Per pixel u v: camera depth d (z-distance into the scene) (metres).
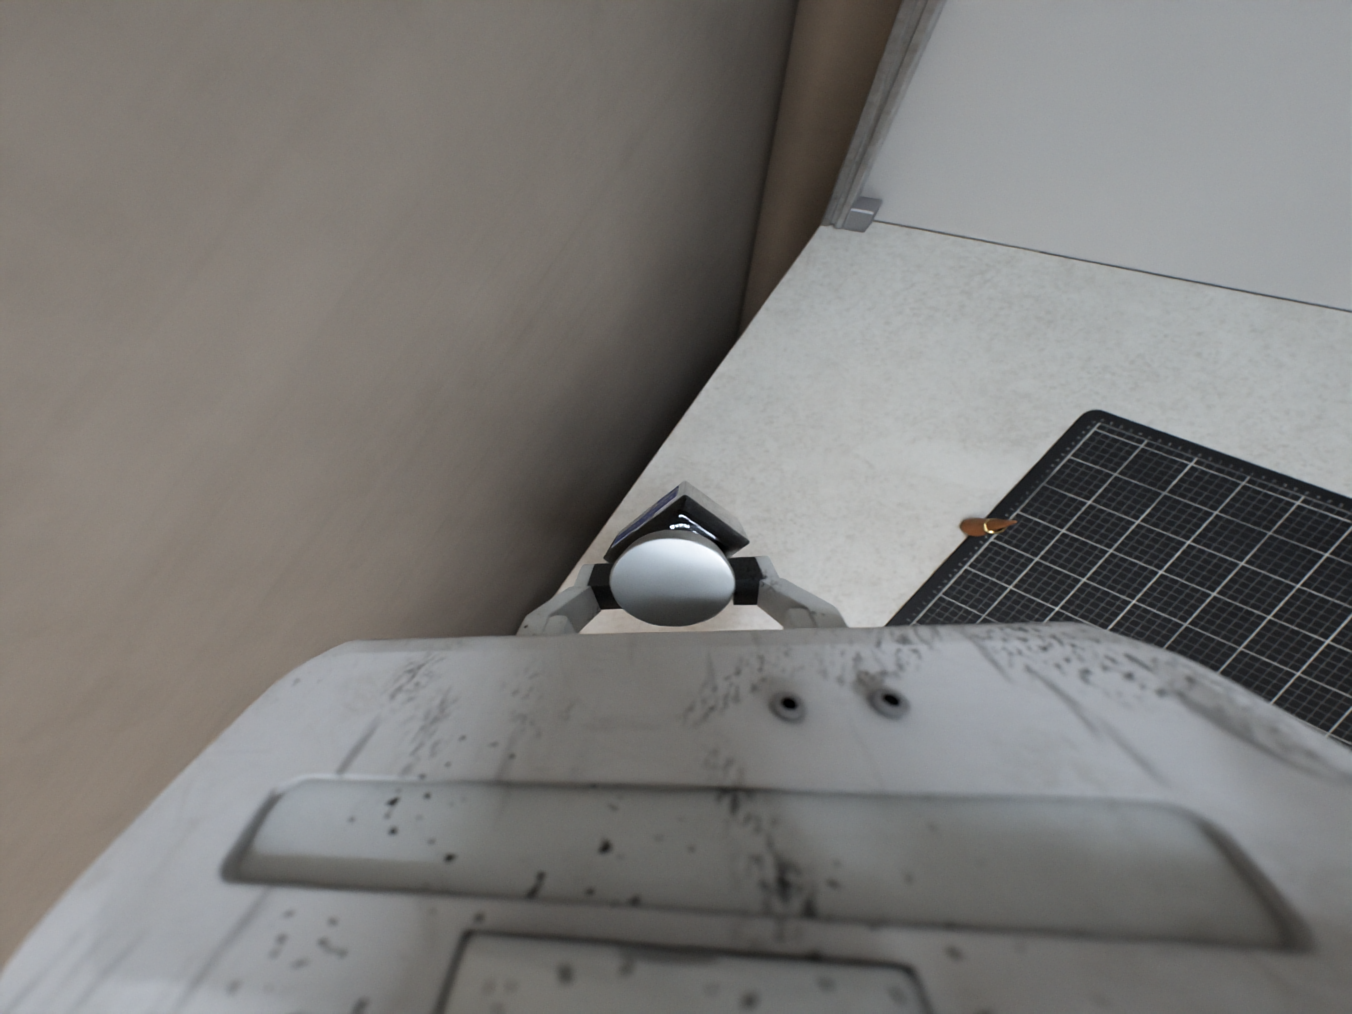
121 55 0.120
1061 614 0.364
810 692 0.068
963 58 0.309
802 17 0.421
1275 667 0.333
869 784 0.054
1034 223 0.399
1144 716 0.058
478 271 0.267
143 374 0.161
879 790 0.053
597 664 0.079
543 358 0.380
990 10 0.282
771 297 0.462
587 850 0.052
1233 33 0.254
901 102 0.347
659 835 0.052
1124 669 0.065
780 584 0.109
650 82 0.302
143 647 0.219
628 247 0.397
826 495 0.416
